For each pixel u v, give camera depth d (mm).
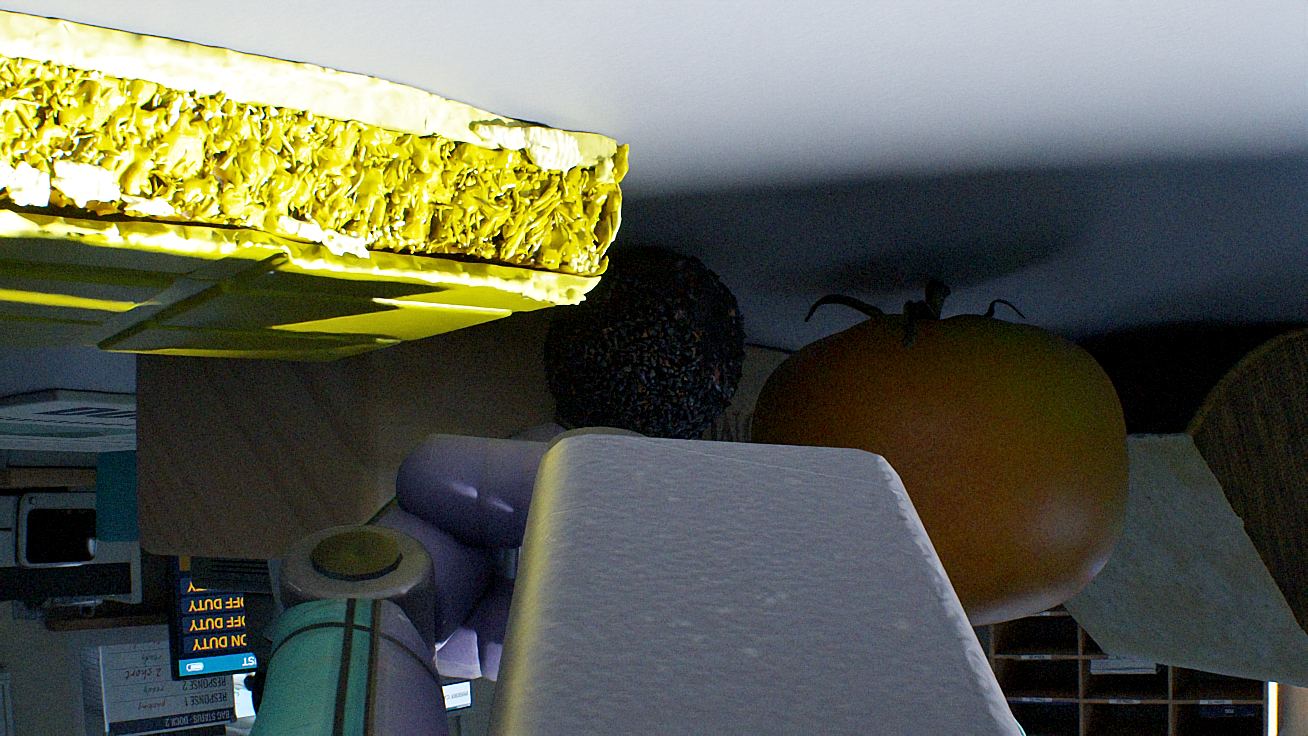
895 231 163
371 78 92
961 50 92
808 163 126
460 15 81
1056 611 3240
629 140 115
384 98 94
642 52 91
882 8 83
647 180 130
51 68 73
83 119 76
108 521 835
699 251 172
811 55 93
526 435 123
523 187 107
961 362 171
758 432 194
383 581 90
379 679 76
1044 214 154
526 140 105
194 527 193
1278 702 2925
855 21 86
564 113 105
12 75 72
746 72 96
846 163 126
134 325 119
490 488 100
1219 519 273
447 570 99
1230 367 274
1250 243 178
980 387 168
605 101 103
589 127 110
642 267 160
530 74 95
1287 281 221
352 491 170
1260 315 276
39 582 1926
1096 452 172
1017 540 166
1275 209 153
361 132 94
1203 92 102
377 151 95
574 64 93
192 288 100
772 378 197
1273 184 138
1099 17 84
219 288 99
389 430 174
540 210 108
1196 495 275
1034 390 169
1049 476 166
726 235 161
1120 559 321
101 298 98
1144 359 316
